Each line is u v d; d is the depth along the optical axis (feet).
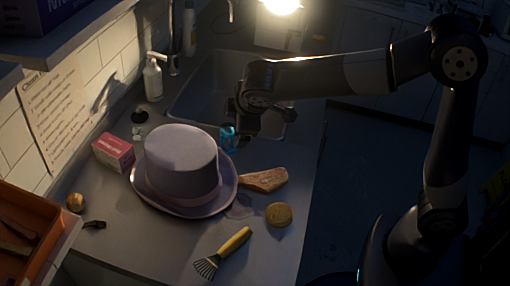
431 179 1.921
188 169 2.558
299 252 2.548
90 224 2.506
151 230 2.591
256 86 1.953
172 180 2.600
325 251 5.837
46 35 1.415
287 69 1.895
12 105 1.954
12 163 2.054
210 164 2.640
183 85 3.990
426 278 2.389
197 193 2.709
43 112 2.295
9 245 1.515
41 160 2.386
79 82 2.674
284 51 4.734
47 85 2.272
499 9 6.618
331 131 8.152
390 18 6.692
